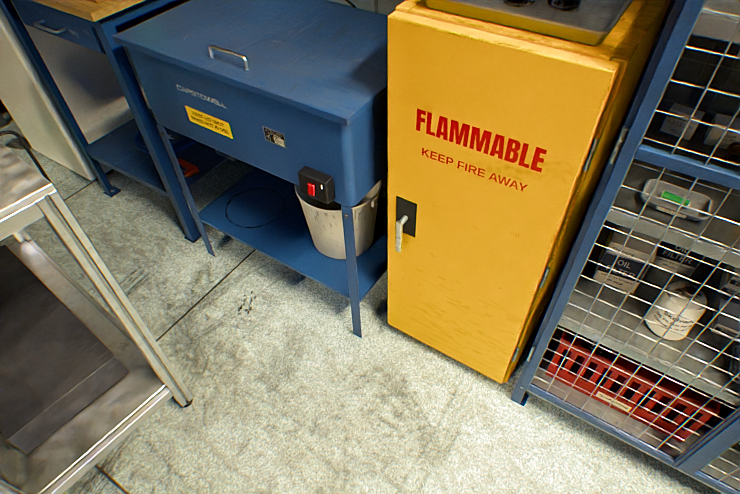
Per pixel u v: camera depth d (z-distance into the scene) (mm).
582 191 1037
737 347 1098
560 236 1064
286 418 1522
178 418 1530
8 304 1534
